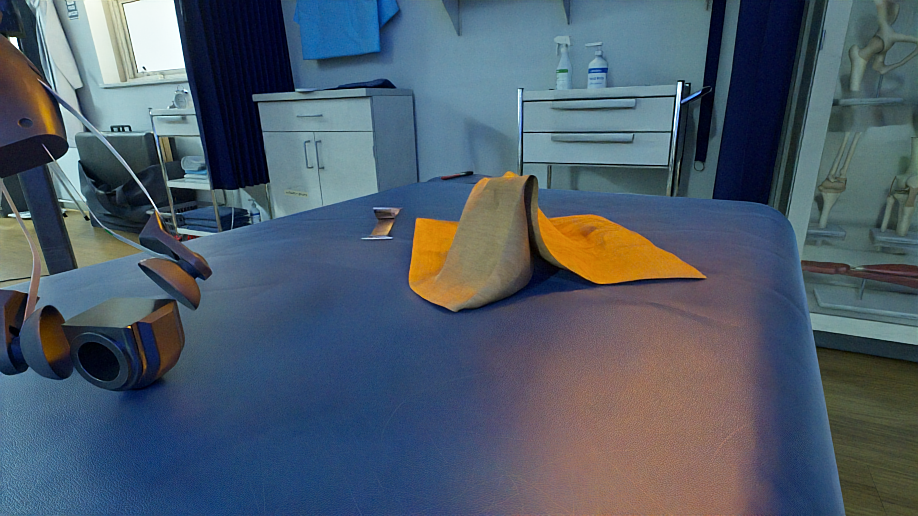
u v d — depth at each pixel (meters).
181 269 0.273
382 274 0.429
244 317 0.349
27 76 0.293
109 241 3.301
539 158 1.798
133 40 3.681
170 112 2.702
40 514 0.184
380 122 2.230
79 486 0.197
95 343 0.253
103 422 0.237
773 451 0.209
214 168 2.457
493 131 2.319
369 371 0.273
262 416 0.237
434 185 0.907
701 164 1.948
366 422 0.230
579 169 2.181
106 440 0.224
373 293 0.386
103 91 3.681
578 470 0.197
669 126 1.566
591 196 0.754
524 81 2.180
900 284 1.565
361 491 0.190
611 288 0.381
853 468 1.096
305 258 0.484
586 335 0.307
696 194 1.989
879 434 1.201
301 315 0.350
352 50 2.414
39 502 0.190
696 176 1.970
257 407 0.245
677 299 0.359
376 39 2.306
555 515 0.176
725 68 1.817
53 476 0.203
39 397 0.259
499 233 0.361
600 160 1.698
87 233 3.548
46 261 0.812
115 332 0.238
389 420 0.231
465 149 2.415
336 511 0.181
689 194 2.001
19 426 0.236
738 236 0.515
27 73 0.294
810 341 0.341
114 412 0.244
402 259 0.470
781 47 1.241
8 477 0.203
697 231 0.535
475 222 0.386
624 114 1.618
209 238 0.583
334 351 0.297
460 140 2.413
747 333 0.308
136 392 0.261
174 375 0.276
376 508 0.181
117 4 3.617
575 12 2.000
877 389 1.381
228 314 0.355
